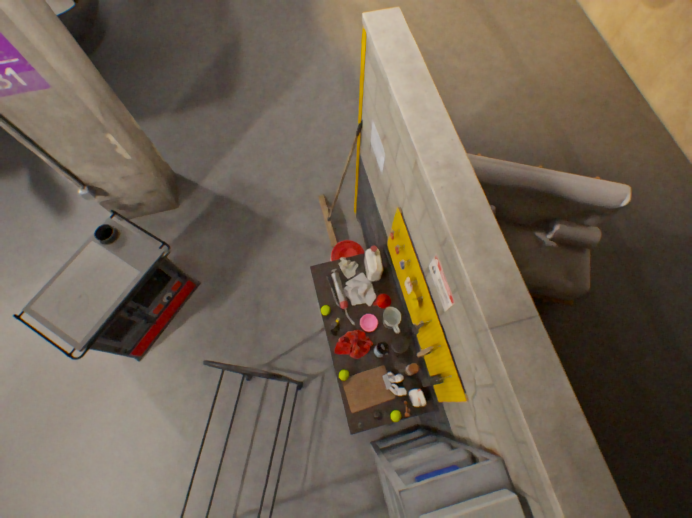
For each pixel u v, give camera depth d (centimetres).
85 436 322.0
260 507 235.9
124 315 290.9
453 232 151.1
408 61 184.2
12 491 307.0
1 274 373.8
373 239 329.9
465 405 187.7
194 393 335.0
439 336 195.6
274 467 314.4
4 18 201.0
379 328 268.9
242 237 389.9
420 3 518.6
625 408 332.8
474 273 144.9
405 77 180.5
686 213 403.4
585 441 124.0
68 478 310.6
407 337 266.7
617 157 428.8
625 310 364.7
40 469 312.8
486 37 496.0
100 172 323.8
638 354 349.7
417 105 174.4
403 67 182.8
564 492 118.7
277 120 444.7
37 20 223.1
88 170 318.0
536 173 301.4
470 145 433.5
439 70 474.6
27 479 310.2
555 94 461.7
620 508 117.3
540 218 338.0
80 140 287.3
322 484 310.2
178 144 431.4
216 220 396.8
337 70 473.5
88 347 264.6
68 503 304.3
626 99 459.6
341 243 348.1
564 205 311.2
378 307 274.4
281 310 362.5
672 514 304.2
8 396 333.1
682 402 334.9
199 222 395.8
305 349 349.4
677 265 381.8
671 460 318.2
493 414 154.3
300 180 415.1
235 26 500.3
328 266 285.6
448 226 152.1
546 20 508.2
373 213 301.6
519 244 335.7
